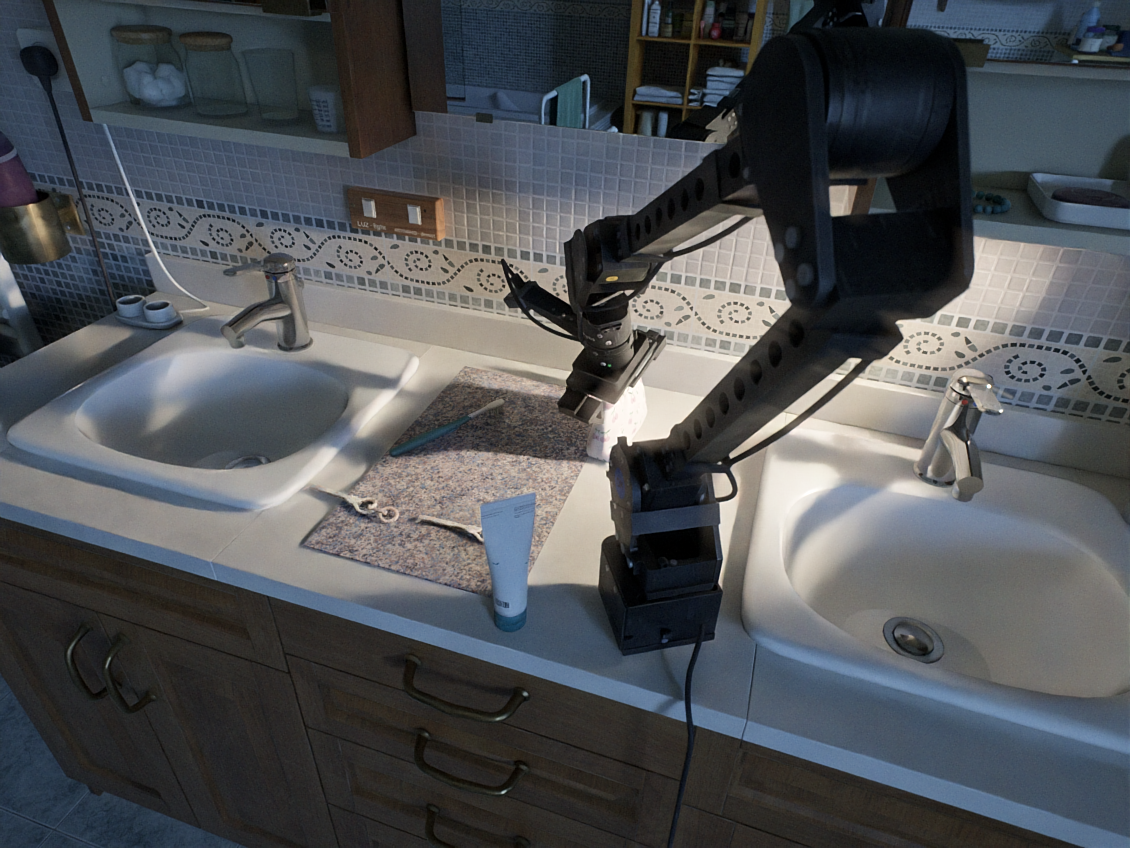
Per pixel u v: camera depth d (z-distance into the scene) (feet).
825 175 1.051
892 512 2.957
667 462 2.024
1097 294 2.839
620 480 2.198
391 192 3.532
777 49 1.102
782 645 2.266
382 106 3.053
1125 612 2.483
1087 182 2.600
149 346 3.684
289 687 2.993
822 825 2.361
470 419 3.267
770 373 1.401
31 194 3.984
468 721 2.704
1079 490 2.954
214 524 2.706
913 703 2.169
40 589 3.217
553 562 2.597
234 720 3.326
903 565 3.006
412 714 2.852
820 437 3.206
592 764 2.595
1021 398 3.141
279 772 3.519
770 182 1.162
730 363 3.417
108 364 3.635
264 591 2.544
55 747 4.221
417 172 3.466
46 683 3.789
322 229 3.812
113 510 2.753
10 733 4.980
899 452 3.131
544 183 3.296
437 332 3.860
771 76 1.126
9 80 3.936
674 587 2.186
